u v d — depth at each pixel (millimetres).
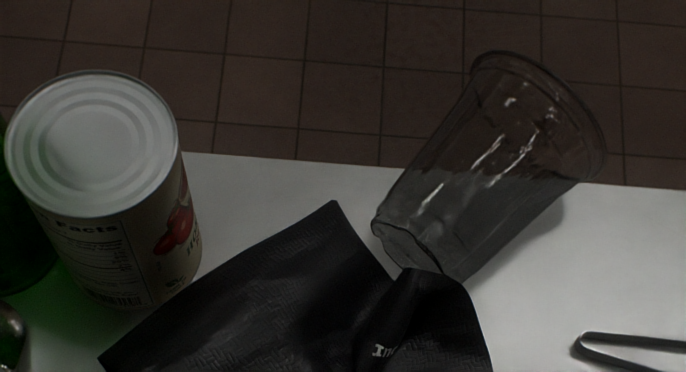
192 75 1621
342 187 536
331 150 1583
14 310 498
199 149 1571
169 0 1672
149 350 447
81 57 1622
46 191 403
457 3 1701
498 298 517
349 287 495
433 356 497
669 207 542
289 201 532
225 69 1628
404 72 1644
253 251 487
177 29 1652
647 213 540
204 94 1609
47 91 419
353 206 533
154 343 450
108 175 407
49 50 1624
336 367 473
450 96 1632
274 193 533
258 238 523
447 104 1626
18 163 406
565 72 1661
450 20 1688
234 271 476
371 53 1655
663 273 528
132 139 413
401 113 1615
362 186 537
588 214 538
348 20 1677
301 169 539
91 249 428
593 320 516
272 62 1638
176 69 1623
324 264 486
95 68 1616
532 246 529
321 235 493
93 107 418
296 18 1673
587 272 526
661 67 1675
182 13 1664
